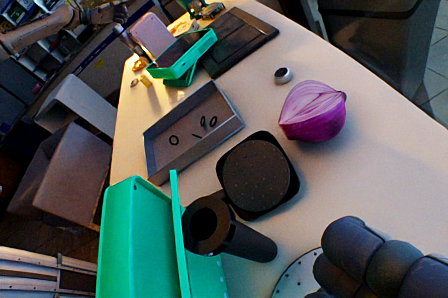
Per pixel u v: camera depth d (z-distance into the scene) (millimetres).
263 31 436
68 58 2657
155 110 519
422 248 156
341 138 252
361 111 254
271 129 315
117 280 121
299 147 277
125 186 166
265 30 435
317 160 255
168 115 428
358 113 255
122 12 774
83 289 658
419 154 193
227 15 569
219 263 241
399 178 194
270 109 335
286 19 442
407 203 179
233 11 569
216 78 455
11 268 528
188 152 343
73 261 703
